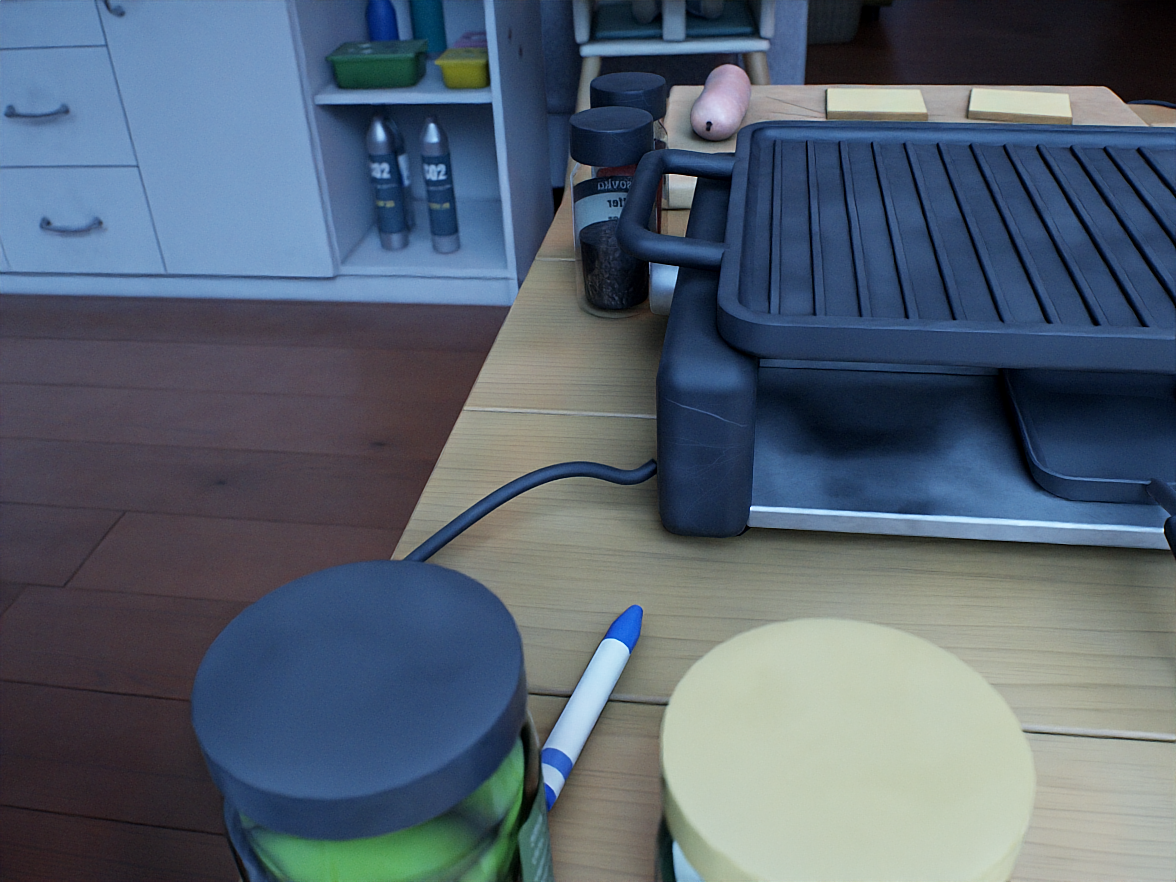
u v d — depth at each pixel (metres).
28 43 2.122
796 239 0.432
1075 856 0.299
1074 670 0.359
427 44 2.308
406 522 1.688
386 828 0.205
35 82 2.166
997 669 0.361
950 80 3.661
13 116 2.167
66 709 1.378
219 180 2.225
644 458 0.477
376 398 2.014
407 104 2.512
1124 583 0.394
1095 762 0.326
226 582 1.582
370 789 0.200
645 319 0.589
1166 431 0.425
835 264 0.411
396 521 1.691
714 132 0.762
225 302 2.399
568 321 0.591
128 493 1.786
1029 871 0.296
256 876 0.262
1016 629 0.376
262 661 0.229
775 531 0.429
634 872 0.302
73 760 1.305
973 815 0.189
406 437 1.895
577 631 0.386
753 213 0.456
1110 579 0.396
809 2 4.045
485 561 0.421
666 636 0.382
